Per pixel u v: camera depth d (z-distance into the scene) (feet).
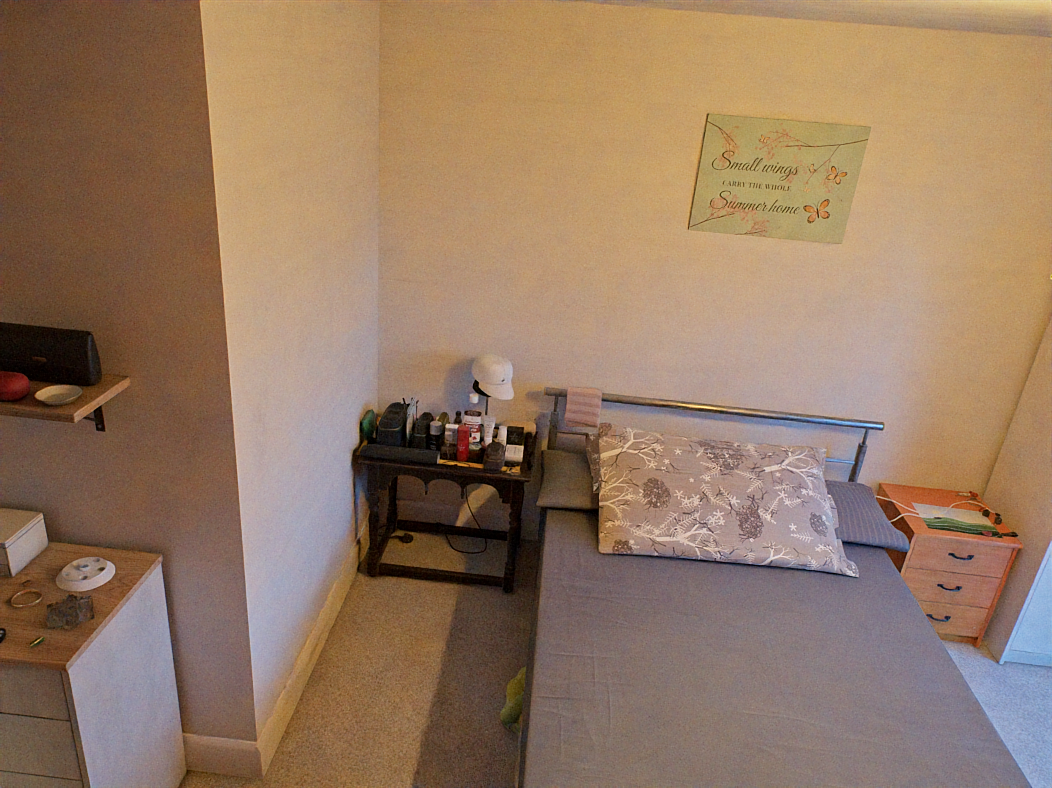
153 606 7.220
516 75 10.101
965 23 8.400
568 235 10.863
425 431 10.923
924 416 11.463
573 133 10.321
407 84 10.262
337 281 9.334
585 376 11.682
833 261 10.688
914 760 7.058
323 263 8.722
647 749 6.929
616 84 10.038
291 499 8.477
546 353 11.591
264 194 6.855
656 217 10.660
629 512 9.867
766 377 11.437
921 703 7.717
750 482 10.086
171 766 7.974
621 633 8.312
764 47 9.723
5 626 6.236
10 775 6.518
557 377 11.728
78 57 5.613
